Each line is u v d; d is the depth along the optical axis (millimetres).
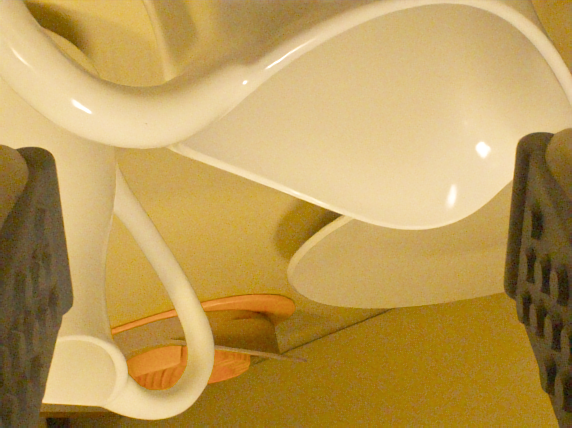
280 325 671
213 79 155
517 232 103
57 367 315
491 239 567
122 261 515
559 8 374
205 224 493
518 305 102
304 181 207
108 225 304
